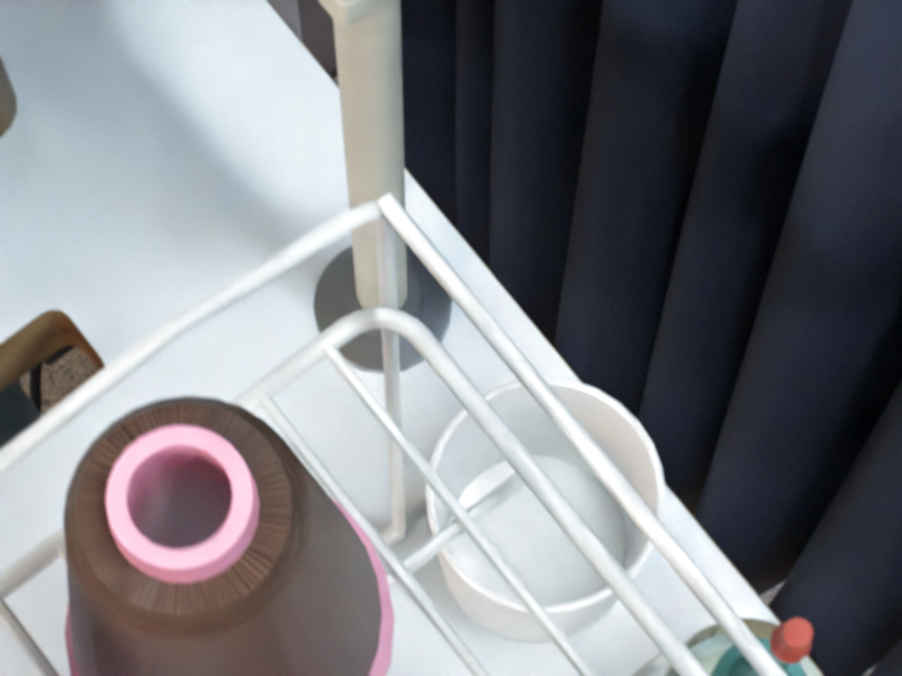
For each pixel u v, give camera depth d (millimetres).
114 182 827
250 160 830
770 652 641
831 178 868
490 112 1293
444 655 784
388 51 608
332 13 559
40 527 795
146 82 838
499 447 562
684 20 952
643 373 1386
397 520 773
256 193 827
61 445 802
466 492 795
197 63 840
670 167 1094
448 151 1417
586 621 758
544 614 550
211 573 439
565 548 790
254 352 812
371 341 807
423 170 1435
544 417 764
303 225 824
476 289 818
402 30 1247
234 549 435
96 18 844
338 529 485
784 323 1018
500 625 763
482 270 820
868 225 898
